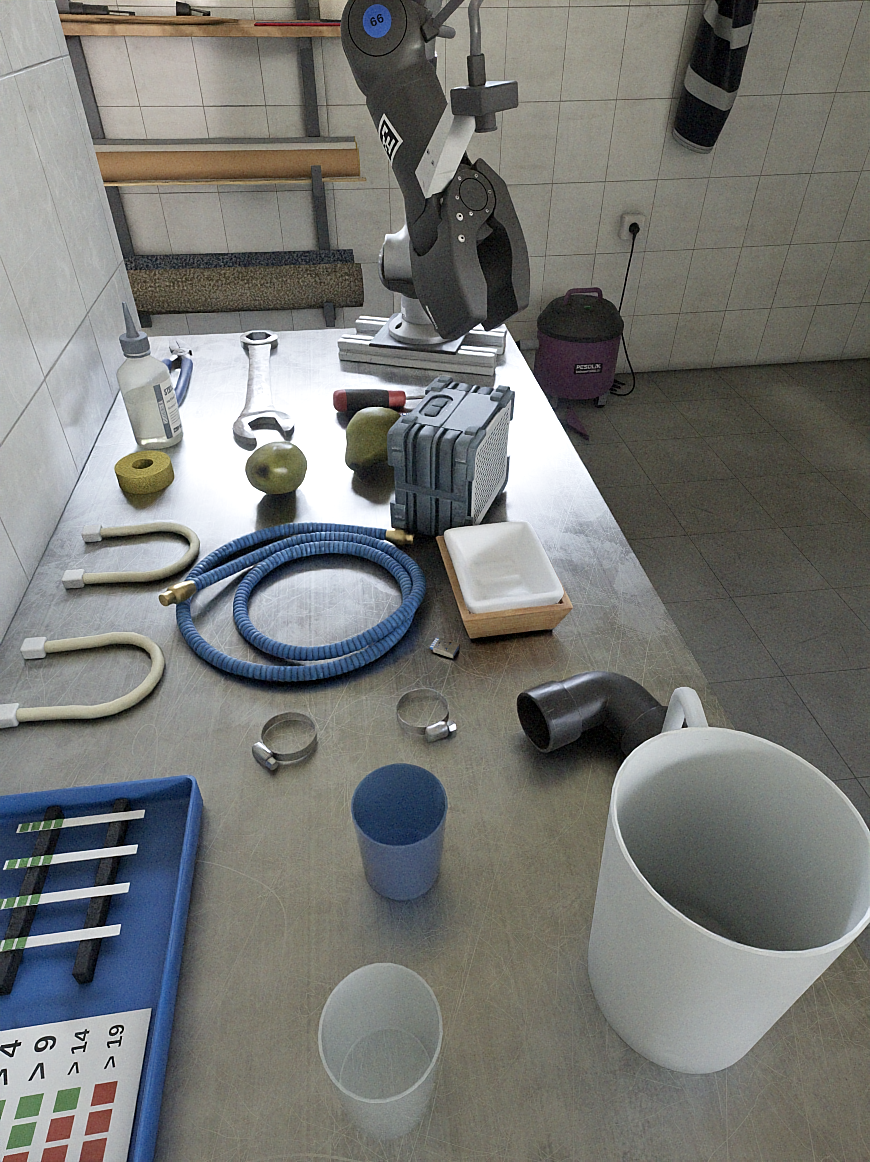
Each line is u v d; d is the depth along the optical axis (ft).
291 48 7.797
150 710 1.942
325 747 1.847
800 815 1.235
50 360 2.679
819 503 7.954
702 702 1.965
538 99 8.368
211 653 2.048
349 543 2.442
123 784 1.657
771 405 9.784
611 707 1.799
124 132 8.064
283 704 1.957
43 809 1.672
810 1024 1.367
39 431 2.529
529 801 1.726
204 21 6.569
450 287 2.093
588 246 9.436
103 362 3.266
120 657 2.094
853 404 9.795
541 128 8.548
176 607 2.212
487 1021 1.366
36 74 2.812
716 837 1.392
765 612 6.583
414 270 2.242
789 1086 1.292
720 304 10.155
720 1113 1.261
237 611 2.185
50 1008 1.377
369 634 2.057
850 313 10.499
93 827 1.665
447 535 2.273
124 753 1.834
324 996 1.398
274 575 2.383
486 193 2.078
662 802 1.353
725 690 5.858
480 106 1.707
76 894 1.497
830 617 6.533
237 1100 1.273
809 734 5.521
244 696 1.979
